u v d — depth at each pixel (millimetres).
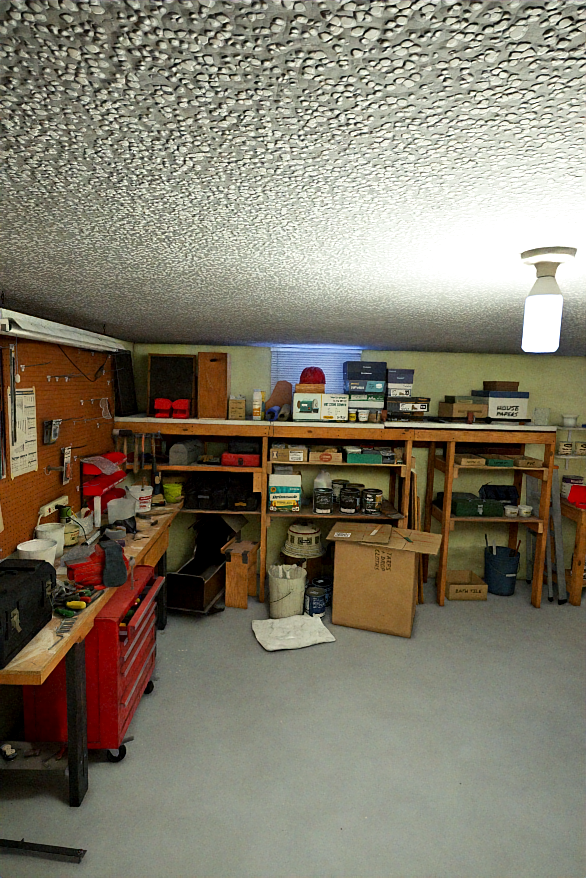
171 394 4054
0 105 579
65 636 1875
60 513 2939
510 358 4516
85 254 1274
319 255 1218
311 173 742
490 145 641
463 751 2497
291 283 1572
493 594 4408
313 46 462
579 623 3905
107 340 2887
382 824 2069
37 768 2060
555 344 1129
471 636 3653
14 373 2284
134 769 2323
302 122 598
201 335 3504
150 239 1119
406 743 2542
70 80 526
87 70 508
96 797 2162
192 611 3665
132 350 4415
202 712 2734
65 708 2265
